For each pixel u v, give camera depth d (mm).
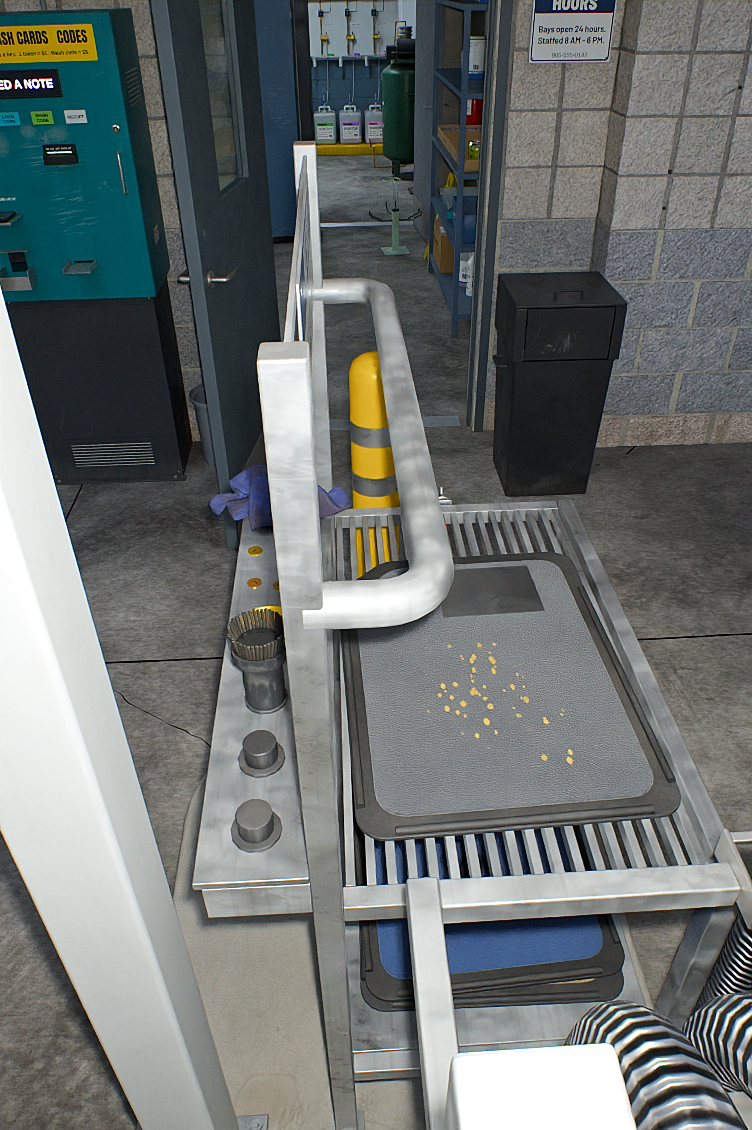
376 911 982
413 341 4801
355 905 977
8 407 542
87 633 689
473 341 3663
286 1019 1598
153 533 3201
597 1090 276
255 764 1044
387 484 1925
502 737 1172
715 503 3332
